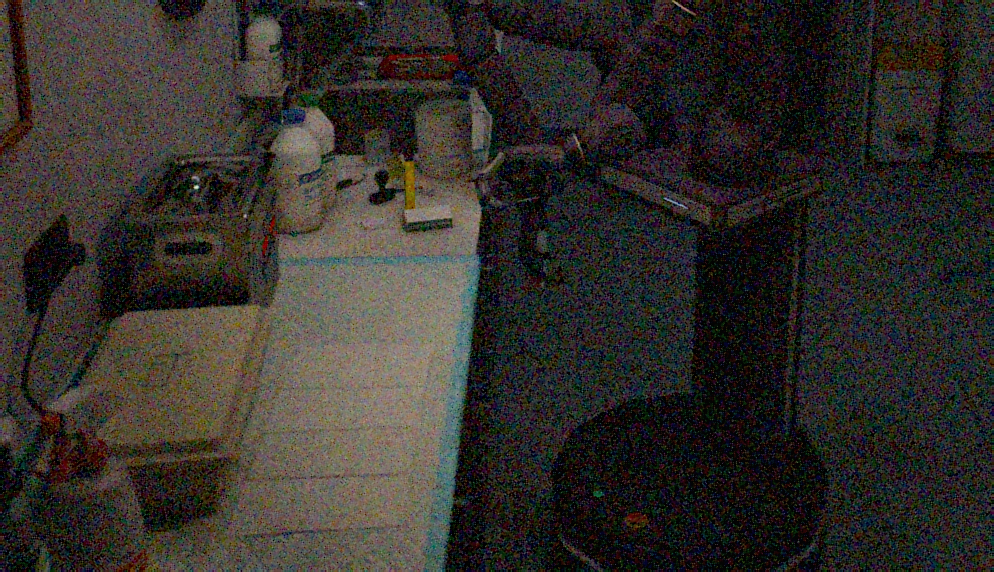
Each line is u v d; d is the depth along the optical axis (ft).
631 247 14.562
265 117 9.563
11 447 4.451
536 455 10.553
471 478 7.842
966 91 17.052
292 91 9.822
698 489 8.820
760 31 7.290
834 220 15.526
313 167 7.680
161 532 4.976
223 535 4.972
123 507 4.461
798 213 8.743
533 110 17.314
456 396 5.998
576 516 8.508
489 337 10.550
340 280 7.118
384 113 10.477
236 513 5.099
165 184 6.458
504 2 8.067
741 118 7.726
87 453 4.417
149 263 6.057
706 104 8.445
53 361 5.571
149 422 5.048
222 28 8.478
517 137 8.066
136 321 5.826
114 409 4.500
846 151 17.879
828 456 10.692
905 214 15.788
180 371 5.443
